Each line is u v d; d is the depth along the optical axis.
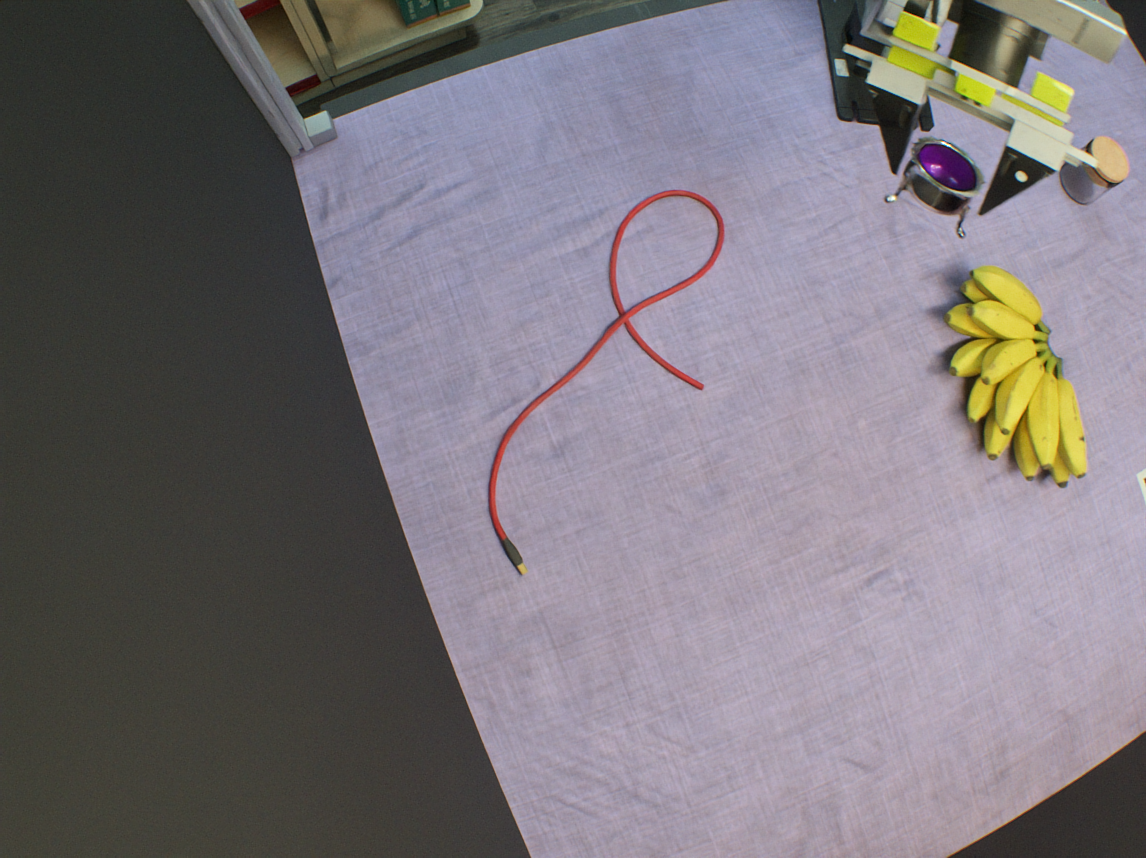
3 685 0.159
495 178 0.852
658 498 0.796
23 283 0.231
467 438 0.807
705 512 0.794
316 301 0.756
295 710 0.348
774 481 0.798
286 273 0.663
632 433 0.807
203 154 0.506
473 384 0.816
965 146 0.861
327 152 0.860
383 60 1.736
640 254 0.837
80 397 0.254
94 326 0.281
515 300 0.830
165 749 0.225
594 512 0.795
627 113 0.865
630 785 0.750
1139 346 0.821
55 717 0.175
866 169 0.855
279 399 0.520
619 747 0.756
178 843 0.205
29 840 0.142
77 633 0.203
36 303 0.238
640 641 0.774
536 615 0.778
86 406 0.257
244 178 0.609
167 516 0.296
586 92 0.870
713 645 0.772
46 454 0.220
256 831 0.258
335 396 0.701
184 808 0.219
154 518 0.284
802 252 0.838
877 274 0.834
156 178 0.398
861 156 0.857
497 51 0.883
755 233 0.841
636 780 0.750
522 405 0.812
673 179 0.851
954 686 0.761
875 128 0.864
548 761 0.754
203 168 0.497
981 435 0.804
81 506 0.232
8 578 0.179
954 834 0.732
